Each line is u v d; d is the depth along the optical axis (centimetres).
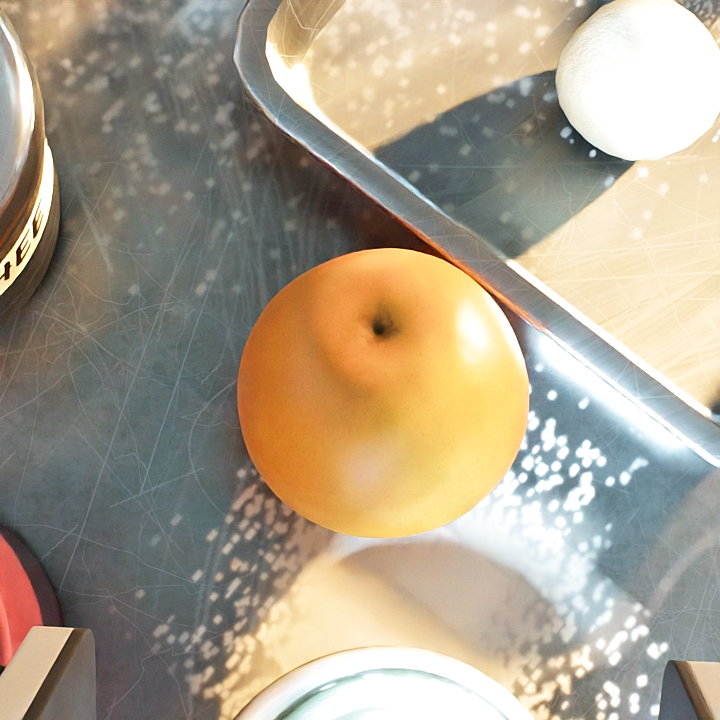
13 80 26.2
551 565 33.2
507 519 33.1
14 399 32.2
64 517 31.8
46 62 34.0
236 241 33.8
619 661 33.0
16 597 23.7
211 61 34.7
